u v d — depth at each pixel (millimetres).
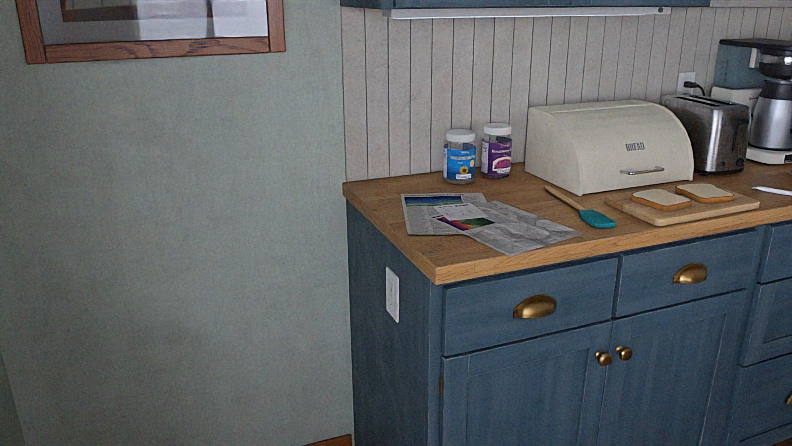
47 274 1535
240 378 1824
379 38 1646
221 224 1659
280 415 1915
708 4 1619
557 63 1869
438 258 1256
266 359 1836
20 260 1502
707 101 1840
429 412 1385
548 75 1871
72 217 1516
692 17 1999
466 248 1304
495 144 1734
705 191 1559
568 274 1379
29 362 1586
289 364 1870
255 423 1891
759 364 1756
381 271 1557
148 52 1443
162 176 1564
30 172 1450
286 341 1841
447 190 1672
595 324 1465
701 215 1457
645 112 1774
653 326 1537
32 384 1606
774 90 1887
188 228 1630
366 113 1703
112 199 1537
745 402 1790
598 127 1676
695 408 1722
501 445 1484
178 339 1716
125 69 1456
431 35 1696
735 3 2031
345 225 1793
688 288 1540
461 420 1400
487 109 1831
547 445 1544
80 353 1628
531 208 1536
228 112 1574
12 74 1374
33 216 1482
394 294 1473
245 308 1760
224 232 1669
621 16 1899
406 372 1483
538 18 1798
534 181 1747
